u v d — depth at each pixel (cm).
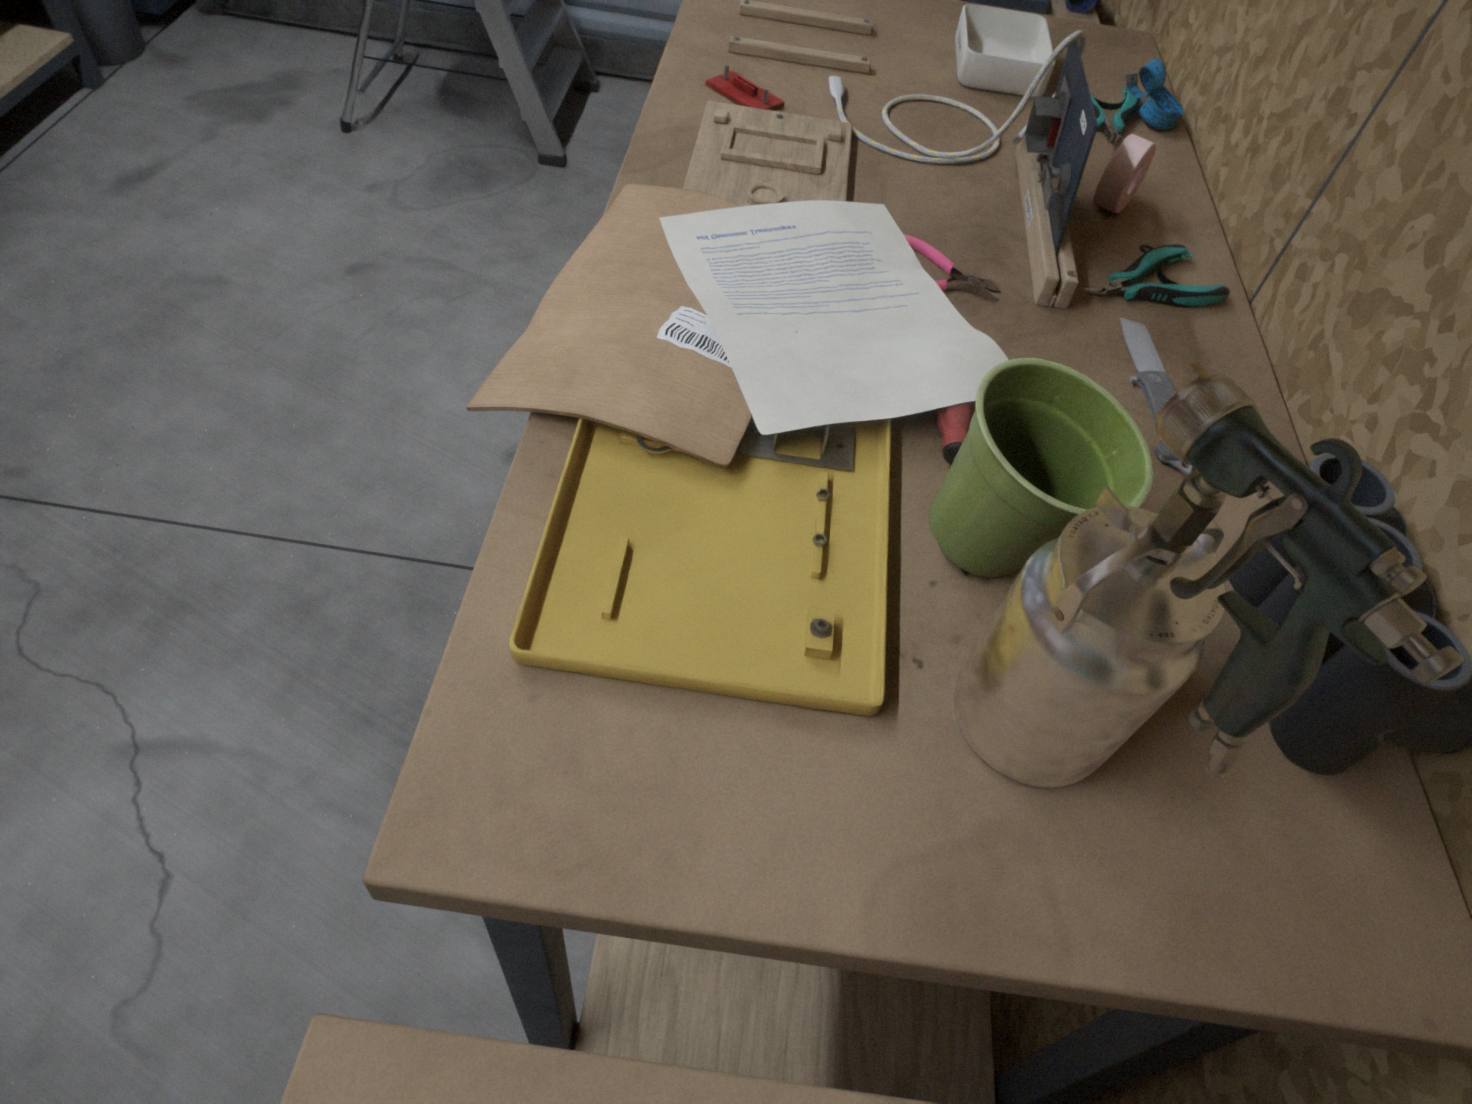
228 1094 116.9
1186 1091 79.0
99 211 219.2
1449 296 62.6
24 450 174.5
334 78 266.2
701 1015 101.5
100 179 226.6
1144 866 52.3
